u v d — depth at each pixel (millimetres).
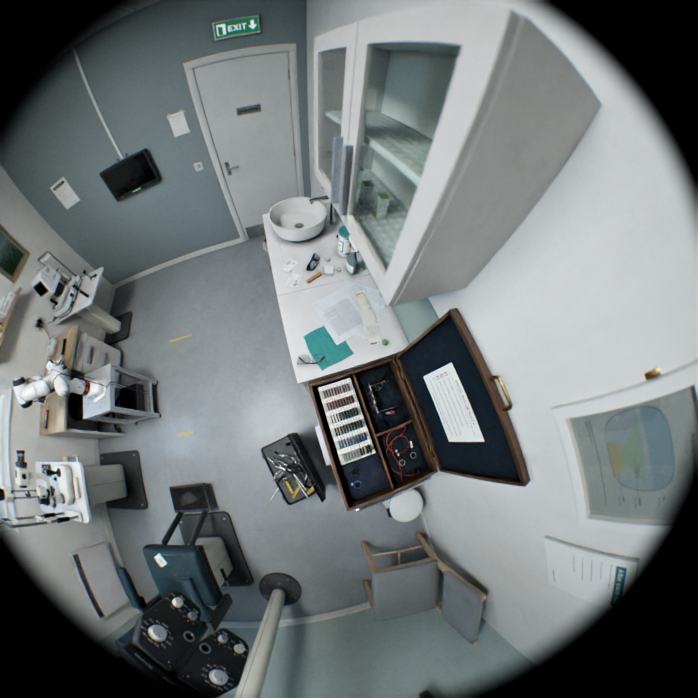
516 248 366
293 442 1207
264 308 2106
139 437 1450
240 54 756
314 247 1271
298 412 1689
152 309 2054
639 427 125
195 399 1671
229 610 819
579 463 243
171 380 1725
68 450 936
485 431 541
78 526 631
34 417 684
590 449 227
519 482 392
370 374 1032
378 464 843
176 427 1543
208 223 2099
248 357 1875
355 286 1147
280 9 492
